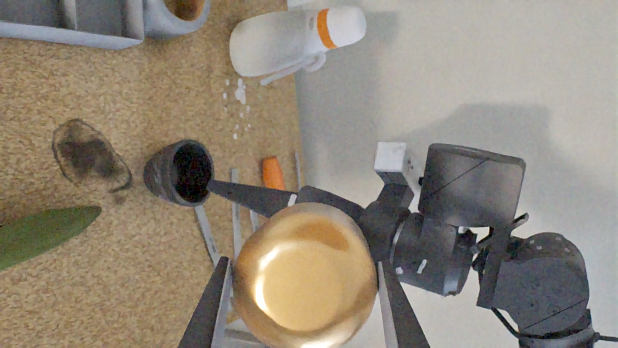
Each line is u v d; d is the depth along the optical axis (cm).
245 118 68.7
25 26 35.1
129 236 48.9
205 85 61.2
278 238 19.2
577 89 65.9
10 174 37.3
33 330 38.1
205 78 61.2
